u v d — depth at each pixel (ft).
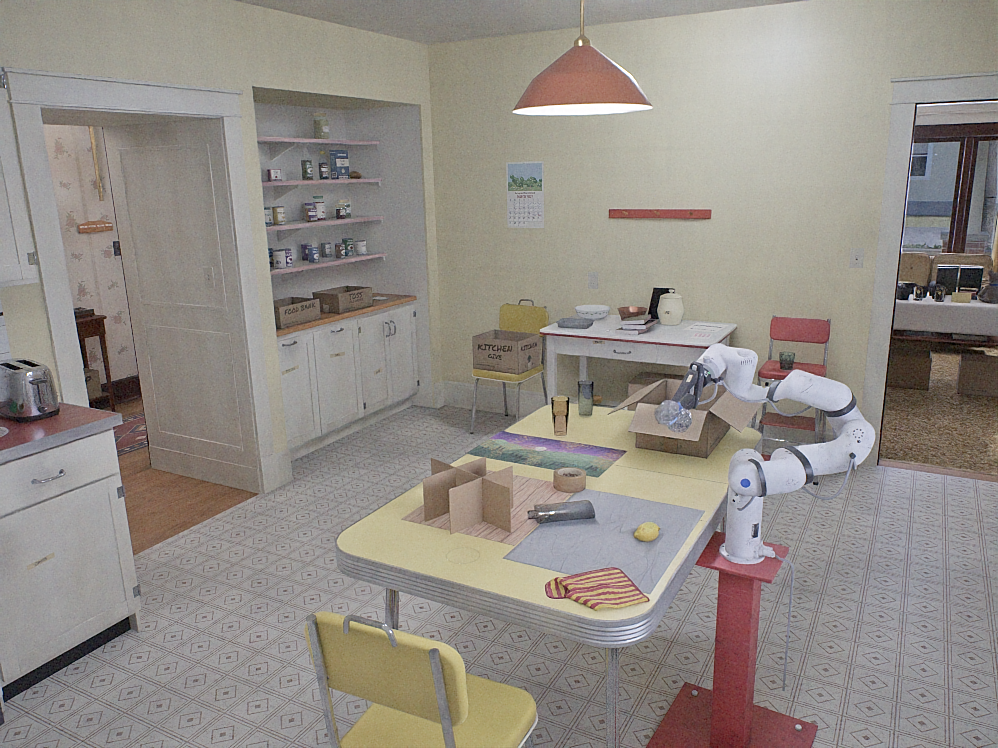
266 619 10.329
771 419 15.030
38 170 10.202
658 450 9.073
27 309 10.322
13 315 10.171
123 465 16.017
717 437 9.185
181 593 11.025
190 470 15.238
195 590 11.097
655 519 7.322
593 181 16.494
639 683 8.874
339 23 14.905
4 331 10.066
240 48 12.975
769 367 14.561
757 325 15.562
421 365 19.331
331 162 17.792
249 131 13.325
